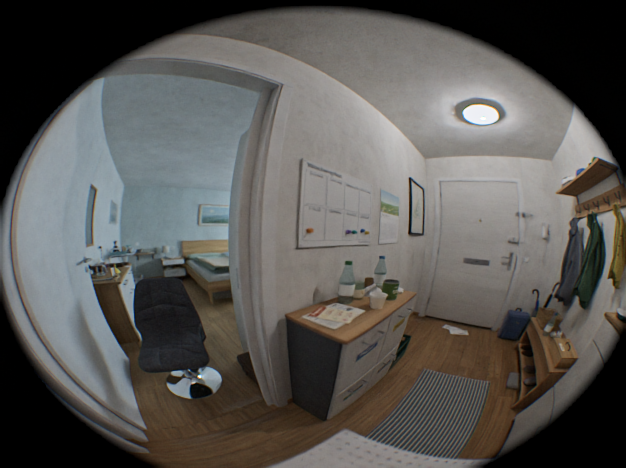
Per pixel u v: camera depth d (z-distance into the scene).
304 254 0.719
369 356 0.665
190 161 1.965
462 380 0.818
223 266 2.505
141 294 0.828
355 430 0.531
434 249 1.954
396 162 1.224
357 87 0.717
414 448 0.286
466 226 1.683
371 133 0.947
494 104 0.466
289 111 0.534
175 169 2.167
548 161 0.770
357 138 0.851
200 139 1.393
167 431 0.272
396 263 1.396
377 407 0.723
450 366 1.034
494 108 0.507
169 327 0.911
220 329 1.675
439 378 0.914
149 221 2.975
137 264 2.897
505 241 1.395
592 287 0.299
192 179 2.837
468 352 1.170
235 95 0.762
